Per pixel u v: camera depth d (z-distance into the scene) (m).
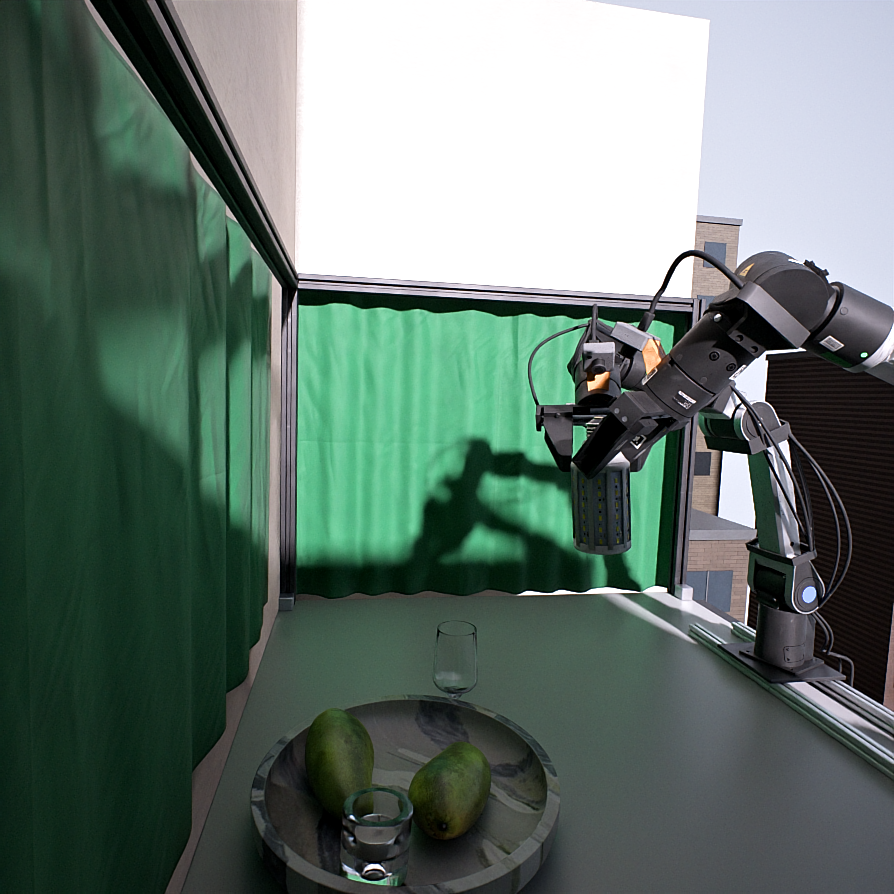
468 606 1.205
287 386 1.144
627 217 2.149
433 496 1.270
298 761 0.641
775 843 0.577
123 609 0.423
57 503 0.313
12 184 0.262
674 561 1.311
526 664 0.950
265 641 1.367
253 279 0.946
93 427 0.374
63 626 0.323
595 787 0.653
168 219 0.494
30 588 0.284
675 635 1.088
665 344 1.308
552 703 0.830
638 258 2.171
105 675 0.400
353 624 1.092
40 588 0.295
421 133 1.996
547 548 1.294
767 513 0.900
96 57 0.369
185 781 0.547
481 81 2.014
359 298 1.197
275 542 1.536
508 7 2.006
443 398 1.245
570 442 0.660
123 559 0.421
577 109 2.080
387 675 0.898
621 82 2.098
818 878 0.536
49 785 0.311
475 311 1.223
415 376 1.222
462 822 0.524
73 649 0.338
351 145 1.961
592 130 2.096
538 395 1.272
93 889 0.385
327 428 1.200
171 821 0.514
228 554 0.816
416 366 1.220
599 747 0.728
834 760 0.717
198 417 0.642
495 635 1.062
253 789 0.557
